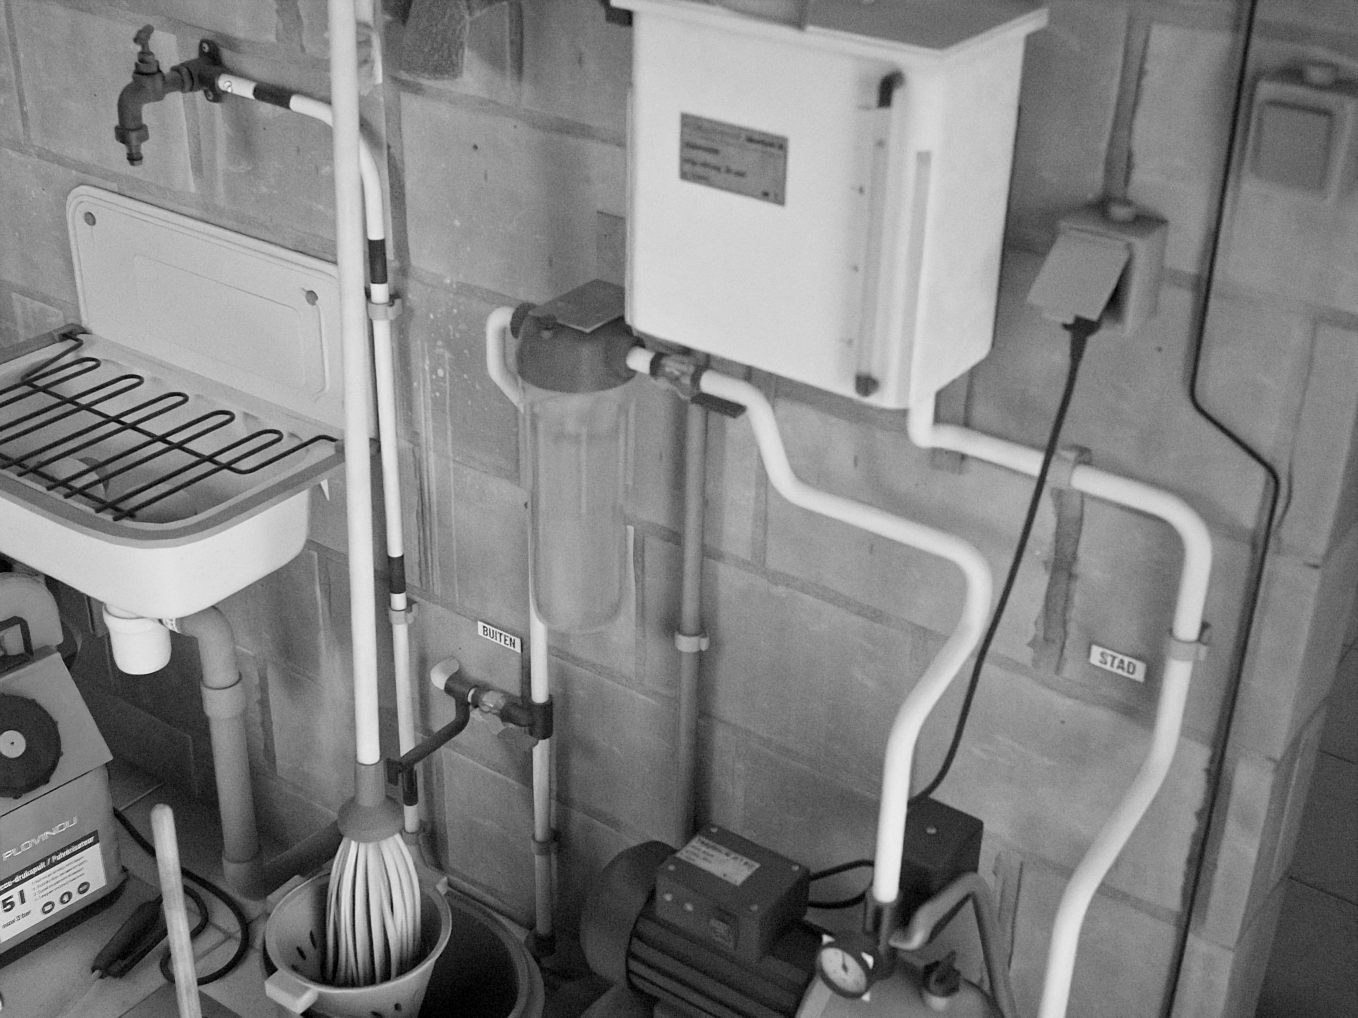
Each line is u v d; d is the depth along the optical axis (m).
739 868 1.687
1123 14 1.370
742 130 1.400
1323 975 2.346
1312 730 1.627
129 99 1.900
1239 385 1.428
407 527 2.098
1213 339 1.426
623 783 2.048
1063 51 1.408
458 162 1.828
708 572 1.843
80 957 2.323
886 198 1.349
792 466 1.726
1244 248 1.384
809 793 1.882
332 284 1.983
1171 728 1.542
